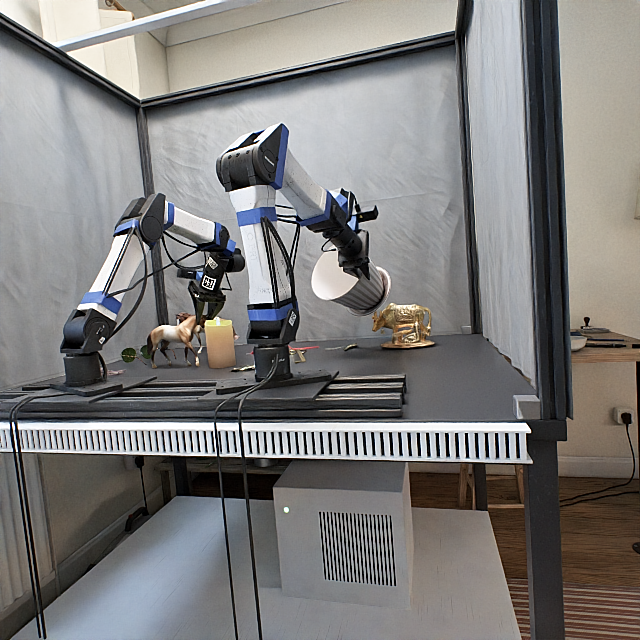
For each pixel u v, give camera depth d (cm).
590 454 212.4
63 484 162.9
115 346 151.7
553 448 57.4
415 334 127.1
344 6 221.7
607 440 209.9
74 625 109.8
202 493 228.6
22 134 120.5
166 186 172.4
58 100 133.6
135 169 167.5
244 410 68.6
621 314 203.5
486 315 132.6
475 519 142.9
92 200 144.6
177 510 165.5
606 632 121.2
